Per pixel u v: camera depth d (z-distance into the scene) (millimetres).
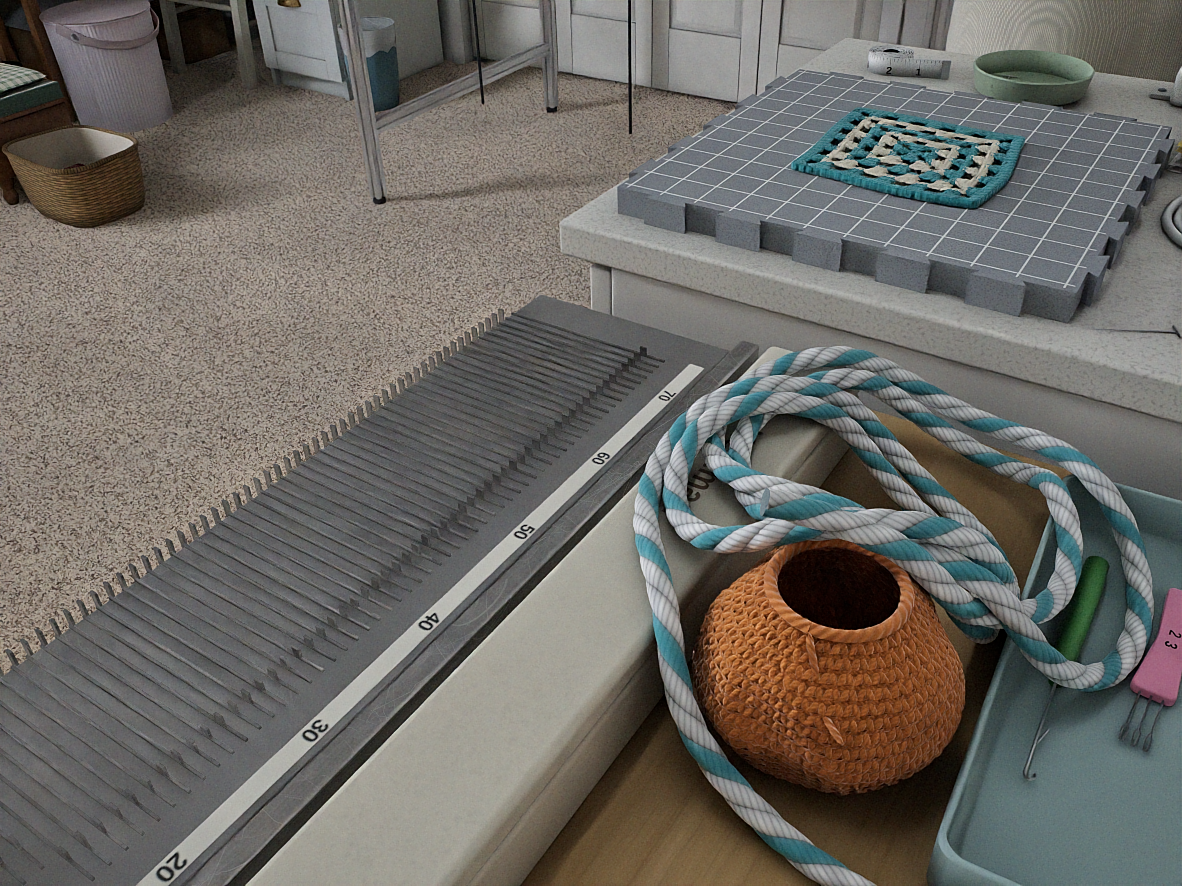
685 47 3228
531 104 3317
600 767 404
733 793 383
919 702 365
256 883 325
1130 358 538
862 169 690
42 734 384
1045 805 393
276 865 330
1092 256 591
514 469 507
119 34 3051
